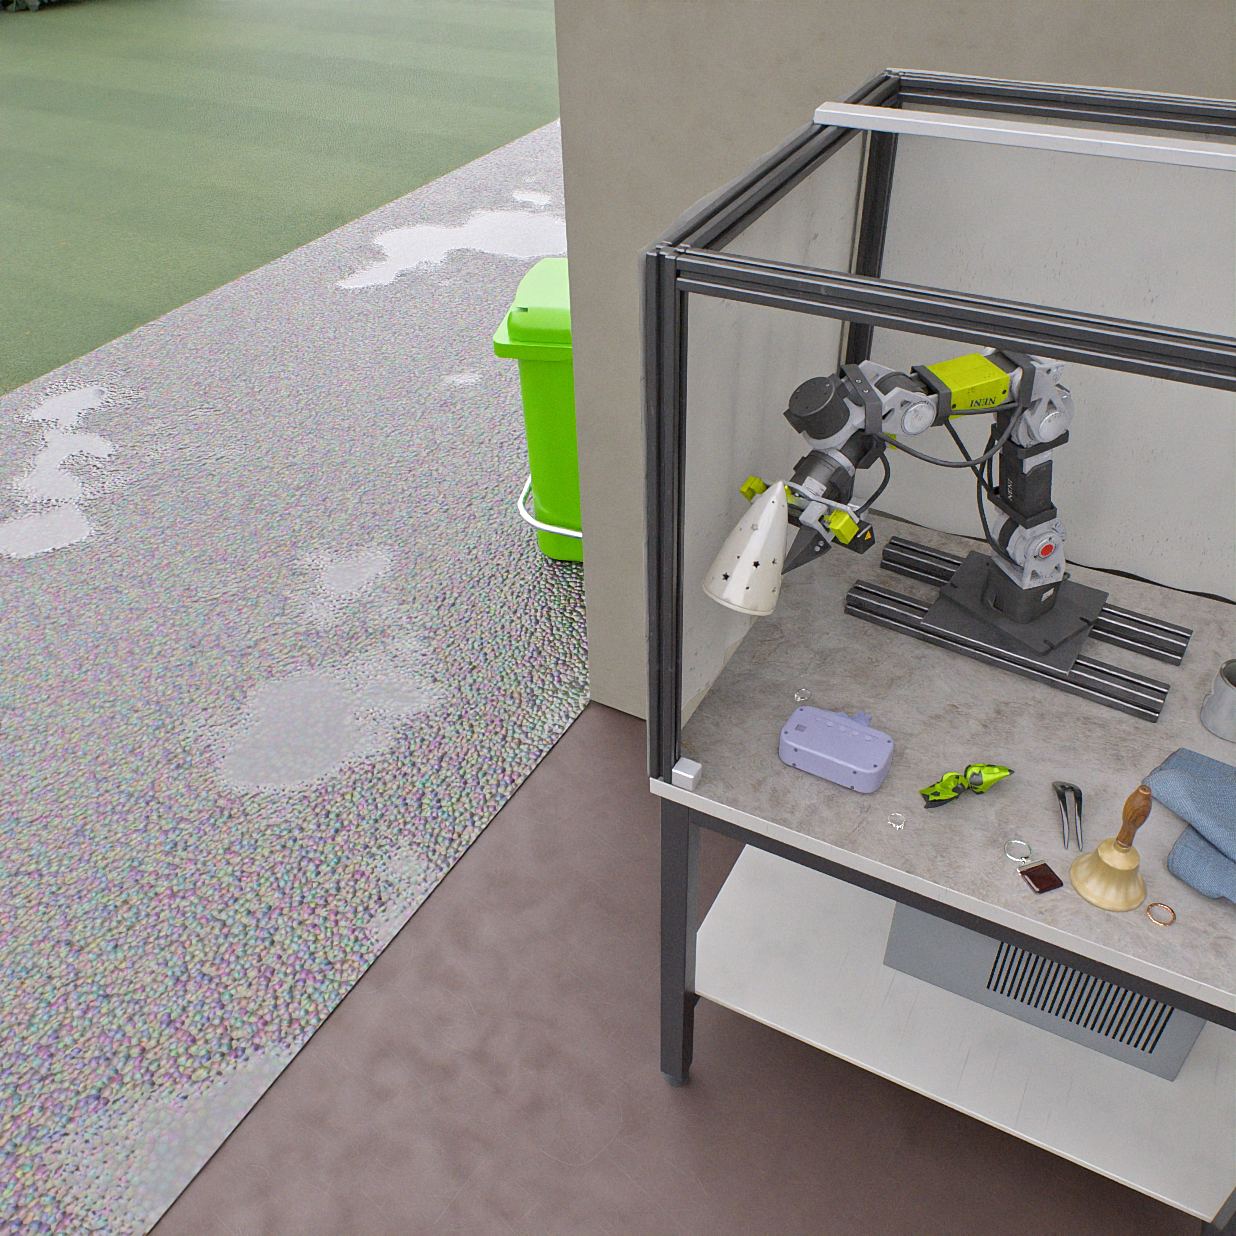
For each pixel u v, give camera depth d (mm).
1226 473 1571
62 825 2380
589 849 2296
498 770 2468
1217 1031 1686
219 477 3460
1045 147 1196
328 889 2230
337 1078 1925
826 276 957
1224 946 1216
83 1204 1768
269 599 2972
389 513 3277
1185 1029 1553
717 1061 1929
